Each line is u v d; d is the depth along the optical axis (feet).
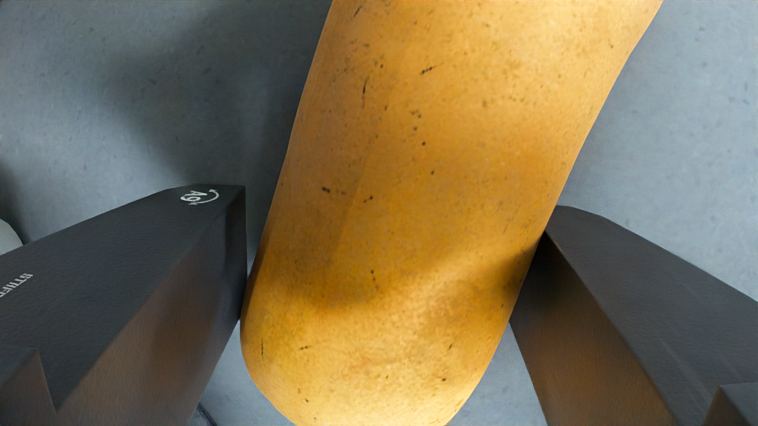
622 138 0.378
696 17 0.355
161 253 0.239
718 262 0.370
